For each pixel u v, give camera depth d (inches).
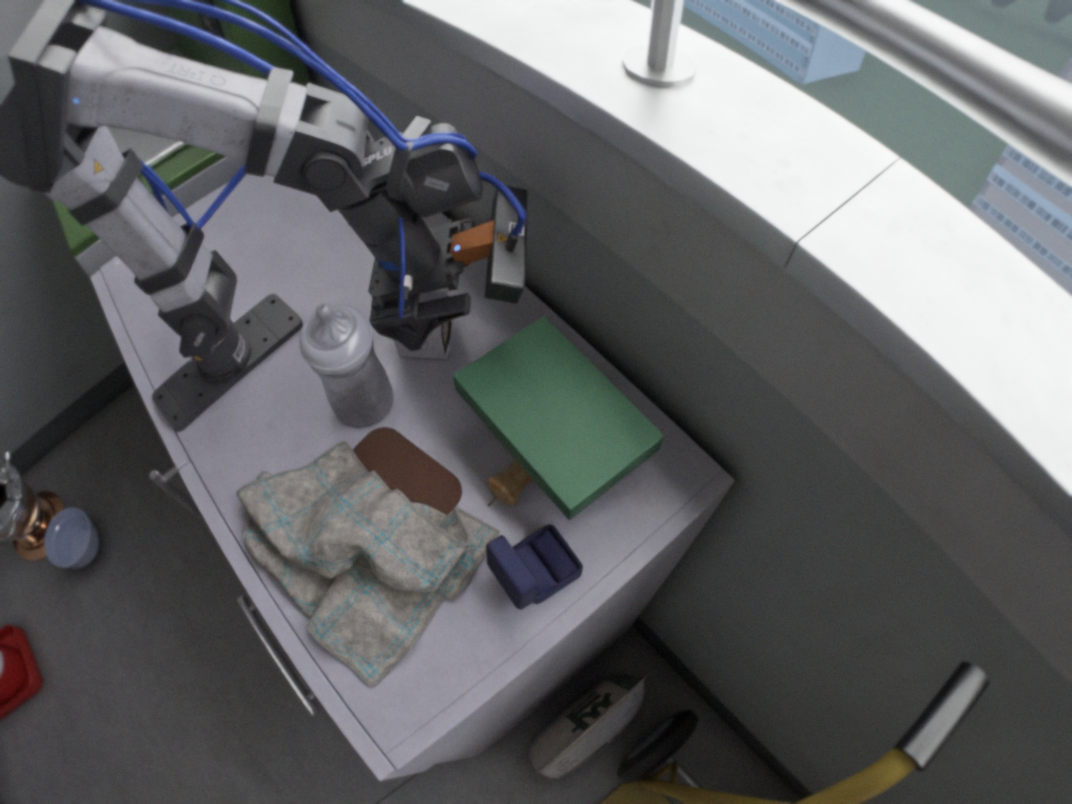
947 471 16.06
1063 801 18.71
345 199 19.38
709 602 37.14
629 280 24.05
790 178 17.01
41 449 62.47
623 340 27.18
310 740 50.03
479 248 22.95
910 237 16.00
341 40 30.30
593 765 49.14
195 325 23.59
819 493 22.05
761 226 16.45
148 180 21.02
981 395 13.50
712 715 50.82
